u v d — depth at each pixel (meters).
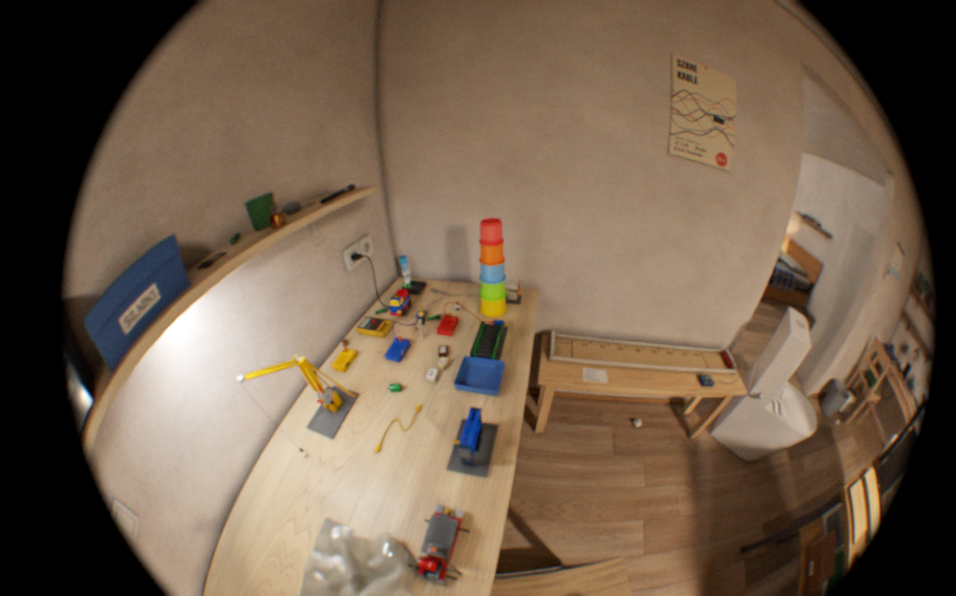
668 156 0.743
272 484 0.415
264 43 0.220
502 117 0.788
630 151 0.773
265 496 0.382
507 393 0.707
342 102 0.611
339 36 0.433
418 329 0.920
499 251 0.845
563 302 1.203
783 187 0.620
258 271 0.498
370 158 0.863
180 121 0.141
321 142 0.599
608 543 0.856
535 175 0.901
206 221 0.314
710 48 0.406
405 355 0.816
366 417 0.623
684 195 0.811
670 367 1.070
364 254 0.945
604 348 1.204
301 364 0.498
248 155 0.371
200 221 0.298
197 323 0.327
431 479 0.505
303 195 0.599
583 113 0.729
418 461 0.539
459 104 0.775
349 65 0.553
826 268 1.859
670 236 0.921
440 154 0.902
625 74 0.601
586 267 1.082
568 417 1.463
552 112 0.748
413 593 0.291
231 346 0.428
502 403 0.680
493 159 0.889
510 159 0.880
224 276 0.277
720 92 0.514
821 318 1.206
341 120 0.643
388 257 1.149
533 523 0.978
